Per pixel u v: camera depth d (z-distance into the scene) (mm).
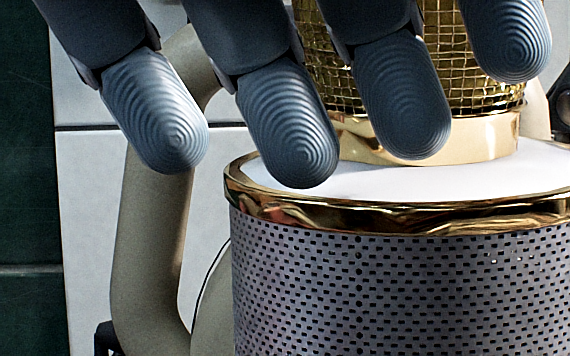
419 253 215
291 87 201
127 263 452
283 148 202
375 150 234
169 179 444
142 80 186
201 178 650
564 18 625
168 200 446
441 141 210
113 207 655
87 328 669
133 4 185
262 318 235
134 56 186
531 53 201
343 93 235
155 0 633
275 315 232
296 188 206
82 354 672
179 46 433
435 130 208
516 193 219
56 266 669
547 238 219
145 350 457
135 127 187
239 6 194
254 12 196
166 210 447
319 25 232
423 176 225
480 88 230
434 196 217
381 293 218
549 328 223
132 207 448
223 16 195
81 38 182
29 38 644
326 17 207
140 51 186
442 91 213
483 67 206
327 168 204
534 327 240
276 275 230
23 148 656
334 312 222
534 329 221
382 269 217
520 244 217
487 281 216
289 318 229
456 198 216
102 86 193
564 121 468
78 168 652
